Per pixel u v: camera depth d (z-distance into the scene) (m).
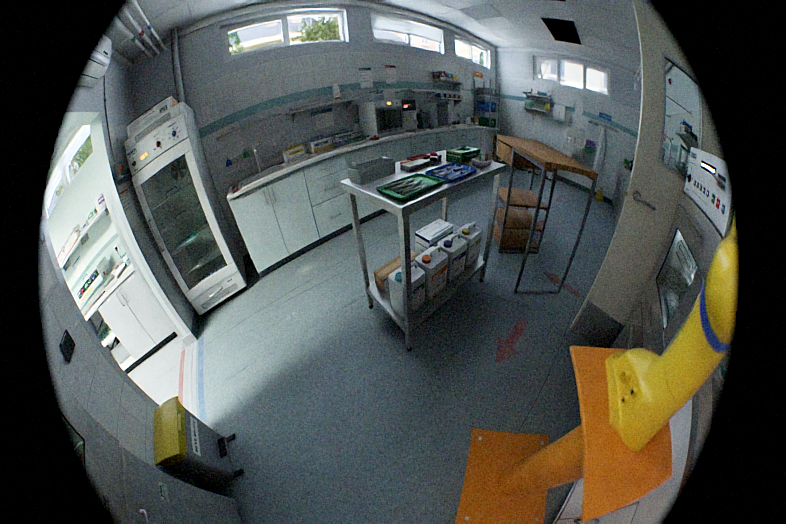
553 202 2.875
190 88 1.128
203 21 0.805
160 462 0.360
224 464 0.716
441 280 1.392
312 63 1.858
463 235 1.483
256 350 1.434
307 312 1.698
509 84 3.686
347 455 0.911
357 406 1.117
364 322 1.576
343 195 2.328
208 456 0.629
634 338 0.572
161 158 0.932
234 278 1.814
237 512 0.543
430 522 0.629
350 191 1.078
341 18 1.767
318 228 2.295
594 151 2.758
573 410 0.833
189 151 1.098
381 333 1.489
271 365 1.337
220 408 1.055
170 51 0.729
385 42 2.265
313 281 1.986
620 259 0.769
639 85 1.140
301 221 2.129
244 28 1.205
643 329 0.485
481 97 3.865
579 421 0.771
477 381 1.139
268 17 1.287
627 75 1.280
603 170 2.738
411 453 0.900
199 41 0.916
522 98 3.619
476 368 1.202
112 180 0.544
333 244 2.440
